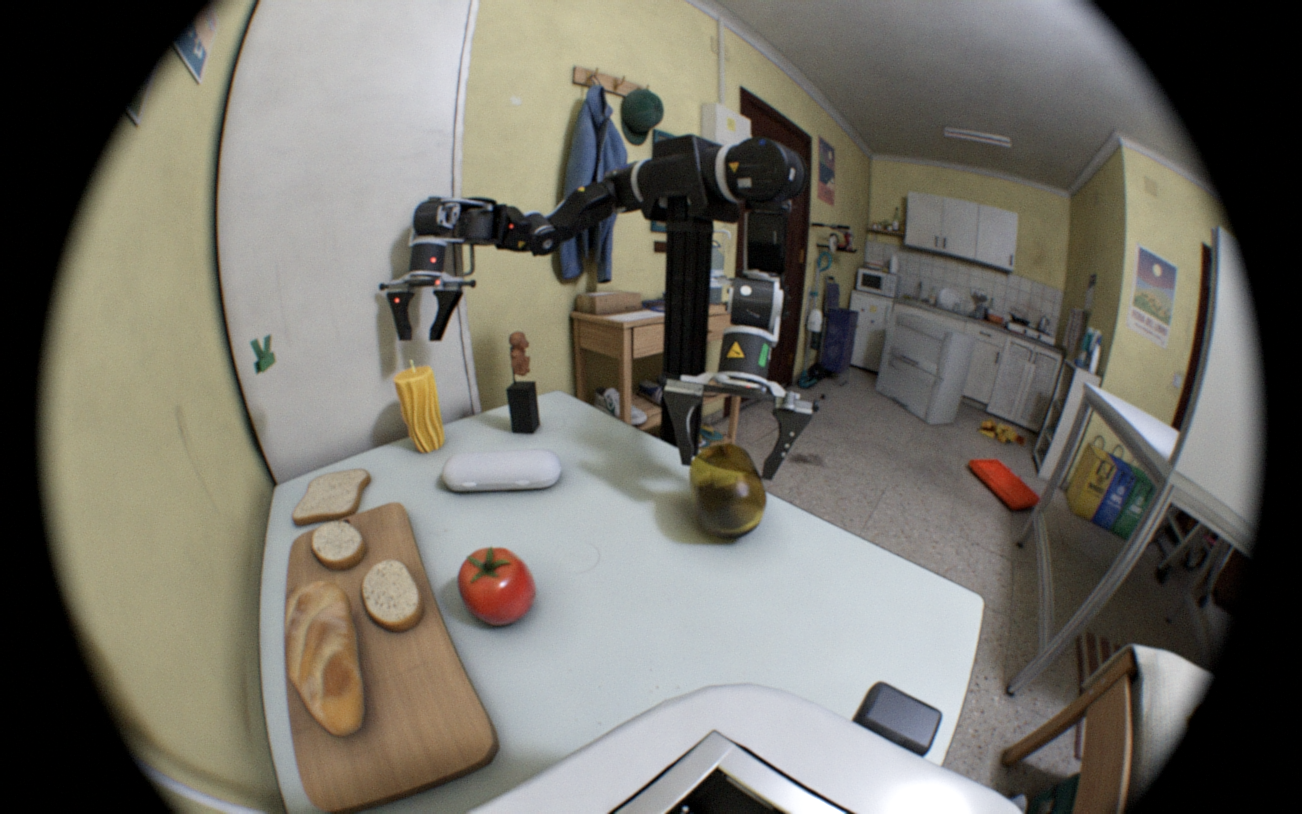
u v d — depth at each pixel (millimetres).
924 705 83
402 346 548
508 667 240
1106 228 949
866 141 2724
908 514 1497
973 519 1407
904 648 241
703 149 494
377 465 486
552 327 1354
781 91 1728
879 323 3356
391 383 553
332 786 98
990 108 1156
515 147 964
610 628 284
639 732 71
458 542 363
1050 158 1246
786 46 1393
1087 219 1253
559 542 377
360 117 324
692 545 379
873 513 1524
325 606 201
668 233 609
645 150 1309
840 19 960
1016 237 2093
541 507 428
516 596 262
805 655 253
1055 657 476
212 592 153
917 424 2436
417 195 462
